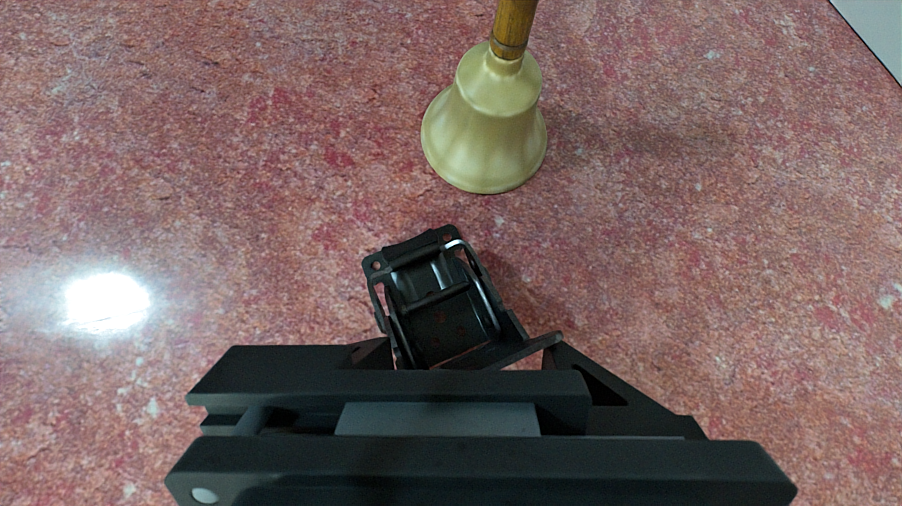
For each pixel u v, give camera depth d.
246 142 0.211
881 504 0.188
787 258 0.217
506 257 0.205
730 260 0.214
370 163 0.213
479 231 0.208
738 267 0.213
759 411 0.195
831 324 0.209
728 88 0.242
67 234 0.192
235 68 0.221
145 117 0.210
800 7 0.262
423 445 0.060
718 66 0.245
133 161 0.204
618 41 0.244
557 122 0.227
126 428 0.174
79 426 0.173
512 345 0.135
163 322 0.186
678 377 0.196
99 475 0.169
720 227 0.218
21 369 0.177
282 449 0.061
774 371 0.201
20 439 0.170
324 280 0.196
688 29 0.251
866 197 0.230
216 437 0.063
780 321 0.207
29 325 0.181
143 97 0.213
